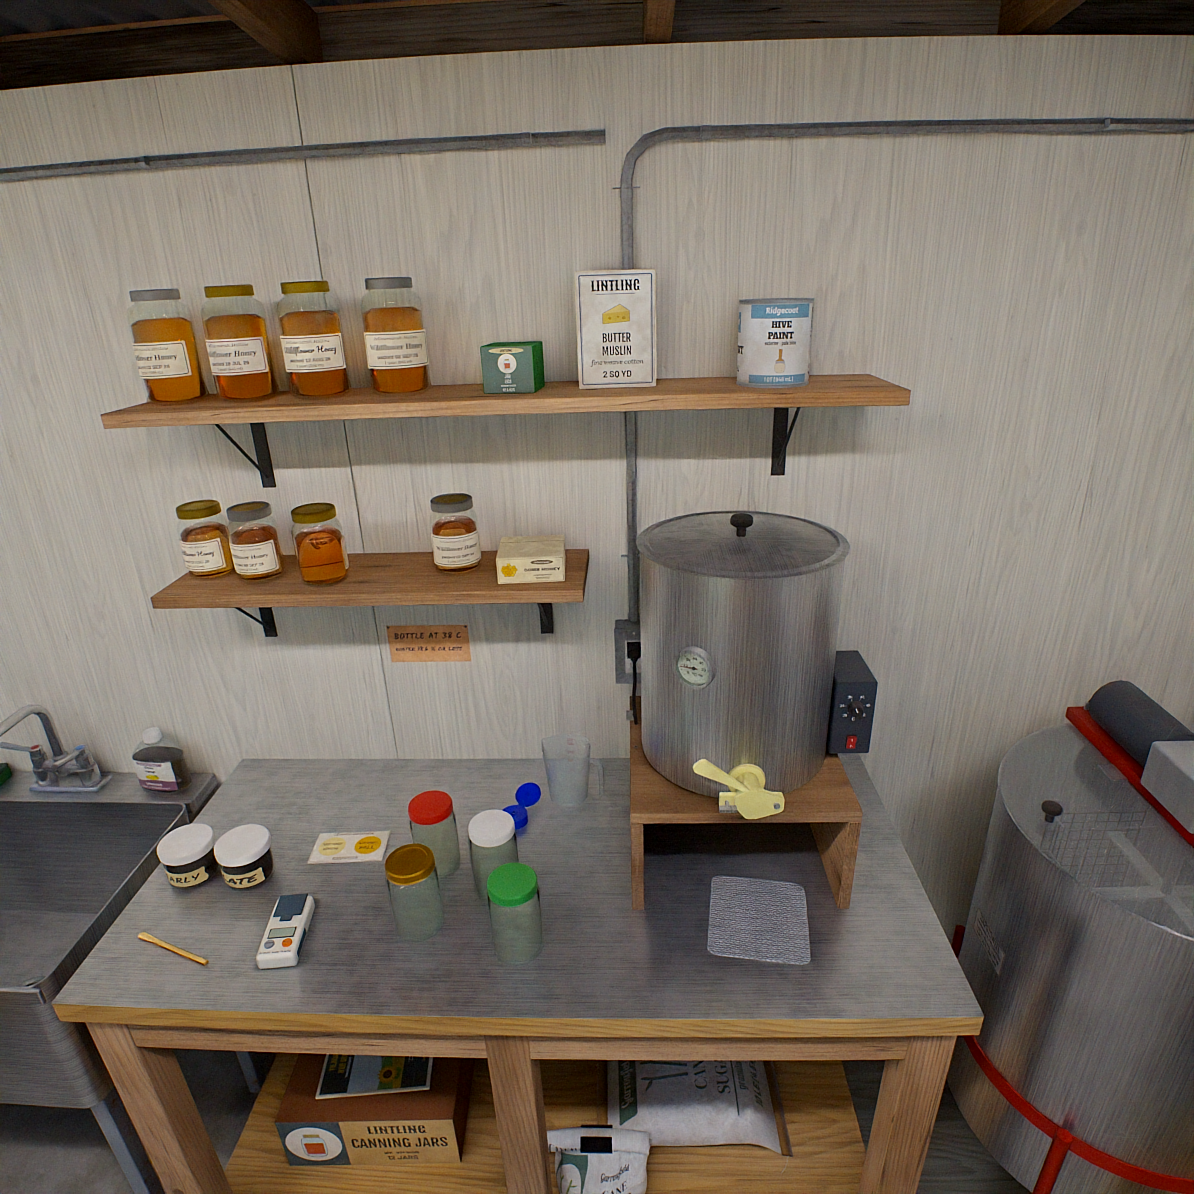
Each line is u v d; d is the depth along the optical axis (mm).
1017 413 1251
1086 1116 1042
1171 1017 921
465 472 1324
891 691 1465
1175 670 1427
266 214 1171
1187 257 1147
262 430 1302
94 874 1579
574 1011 1004
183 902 1203
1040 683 1448
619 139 1116
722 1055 1044
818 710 1093
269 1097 1552
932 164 1113
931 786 1549
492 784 1476
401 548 1383
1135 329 1192
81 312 1237
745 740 1062
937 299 1187
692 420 1276
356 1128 1378
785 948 1086
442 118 1112
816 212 1145
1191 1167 990
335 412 1091
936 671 1445
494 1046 1049
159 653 1488
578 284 1098
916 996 1005
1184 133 1082
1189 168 1099
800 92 1084
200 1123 1241
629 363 1143
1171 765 1044
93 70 1174
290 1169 1417
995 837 1163
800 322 1072
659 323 1217
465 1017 1003
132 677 1512
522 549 1241
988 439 1270
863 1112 1694
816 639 1033
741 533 1093
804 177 1127
